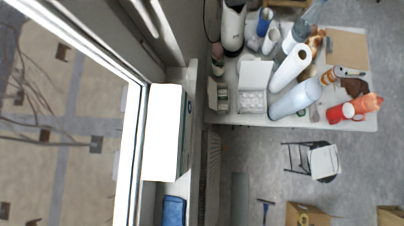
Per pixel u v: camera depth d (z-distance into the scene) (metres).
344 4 1.522
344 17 1.500
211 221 0.839
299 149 1.219
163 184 0.374
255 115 0.604
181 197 0.369
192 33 0.459
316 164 0.856
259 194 1.260
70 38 0.154
